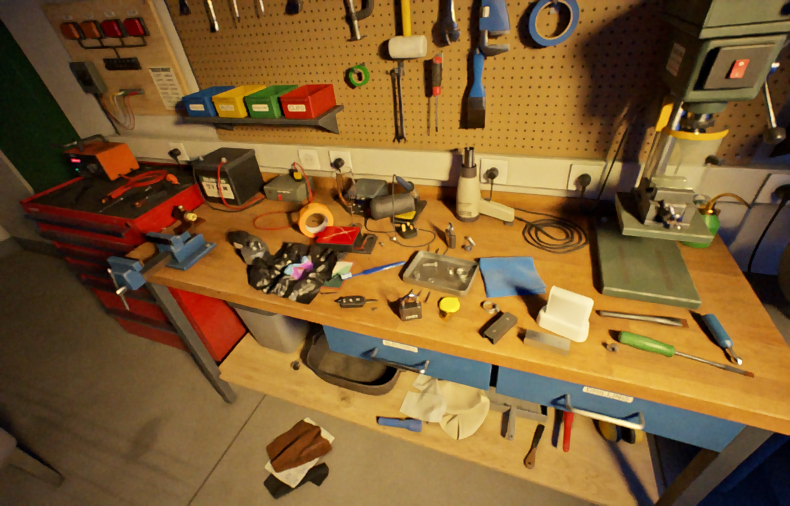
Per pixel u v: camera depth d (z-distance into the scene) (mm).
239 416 1667
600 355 751
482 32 938
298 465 1447
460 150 1201
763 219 1034
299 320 1677
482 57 986
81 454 1592
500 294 917
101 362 2004
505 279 960
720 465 803
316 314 935
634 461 1197
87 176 1657
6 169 2384
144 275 1050
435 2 979
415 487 1365
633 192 993
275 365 1646
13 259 2976
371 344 950
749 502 1245
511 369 815
